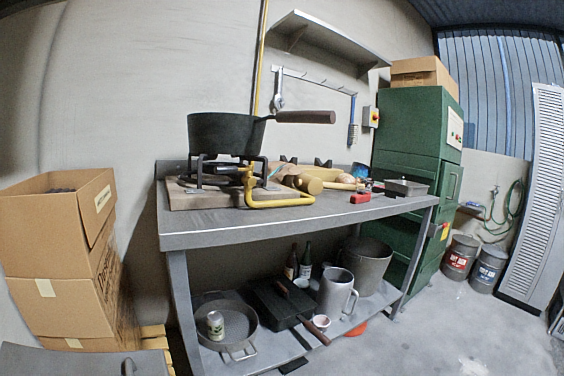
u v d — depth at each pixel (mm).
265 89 926
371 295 1050
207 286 1013
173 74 723
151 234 828
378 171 1333
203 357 624
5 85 220
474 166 1525
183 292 398
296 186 779
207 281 1007
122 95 648
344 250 1085
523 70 1839
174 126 782
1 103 226
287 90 979
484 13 878
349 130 1216
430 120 976
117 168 706
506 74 2234
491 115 2901
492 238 1350
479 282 1202
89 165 644
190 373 707
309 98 1048
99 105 611
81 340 352
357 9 1062
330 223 521
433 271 1322
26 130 400
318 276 1243
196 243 368
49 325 292
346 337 996
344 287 831
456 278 1419
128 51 605
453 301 1166
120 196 734
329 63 1057
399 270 1192
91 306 362
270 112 966
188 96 778
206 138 526
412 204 742
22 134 378
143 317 870
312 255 1317
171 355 782
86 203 366
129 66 627
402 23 1323
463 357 657
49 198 286
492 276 1104
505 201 1237
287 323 787
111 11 501
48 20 303
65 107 535
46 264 294
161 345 777
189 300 408
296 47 942
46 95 471
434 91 919
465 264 1364
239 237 408
